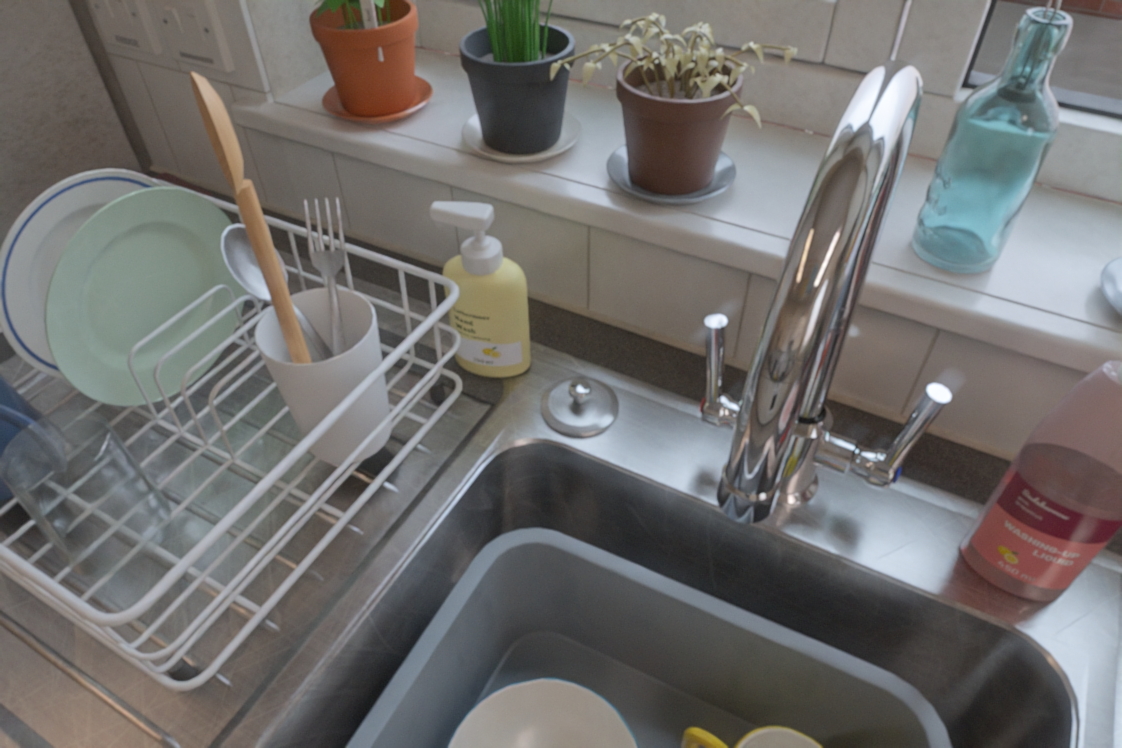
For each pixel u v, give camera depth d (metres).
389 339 0.726
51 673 0.498
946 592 0.525
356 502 0.563
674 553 0.639
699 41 0.609
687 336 0.704
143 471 0.620
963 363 0.581
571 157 0.690
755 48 0.594
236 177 0.413
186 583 0.546
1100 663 0.486
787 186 0.650
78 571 0.553
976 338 0.539
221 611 0.503
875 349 0.612
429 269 0.805
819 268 0.262
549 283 0.749
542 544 0.616
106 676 0.496
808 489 0.580
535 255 0.734
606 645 0.662
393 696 0.527
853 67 0.668
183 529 0.579
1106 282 0.533
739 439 0.300
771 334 0.273
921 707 0.515
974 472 0.603
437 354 0.650
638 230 0.626
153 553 0.561
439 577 0.602
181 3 0.737
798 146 0.700
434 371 0.590
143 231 0.577
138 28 0.794
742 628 0.561
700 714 0.634
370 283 0.784
